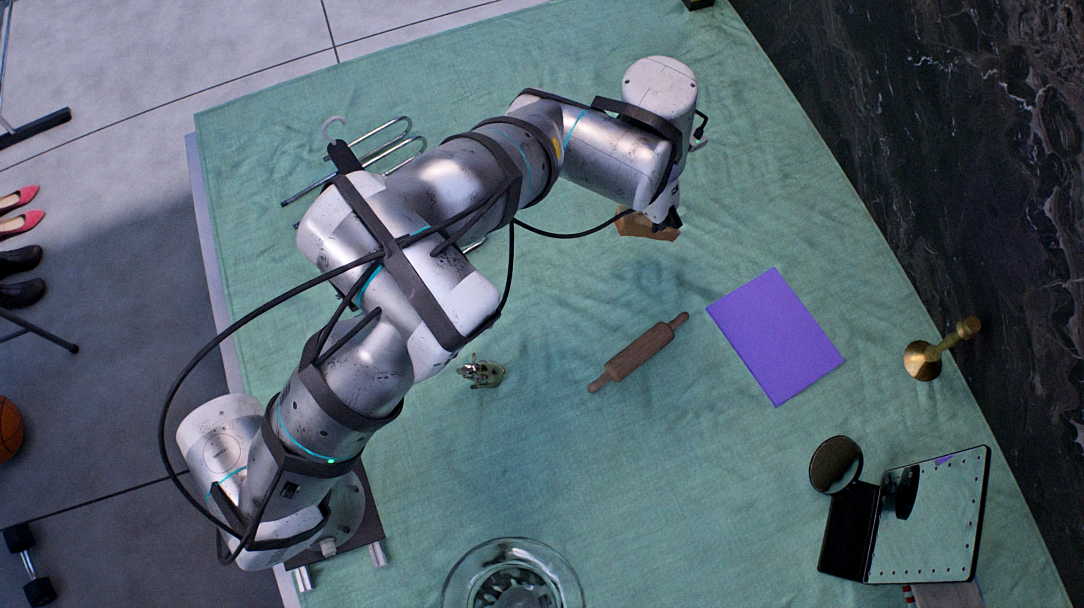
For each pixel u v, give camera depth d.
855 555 1.193
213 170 1.511
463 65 1.619
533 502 1.240
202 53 2.731
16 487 2.034
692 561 1.199
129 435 2.115
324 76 1.610
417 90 1.591
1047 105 0.921
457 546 1.209
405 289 0.614
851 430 1.287
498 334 1.362
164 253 2.369
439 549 1.207
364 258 0.604
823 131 1.531
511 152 0.771
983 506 0.905
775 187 1.492
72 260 2.360
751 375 1.330
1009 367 1.184
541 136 0.822
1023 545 1.191
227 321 1.374
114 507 2.023
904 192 1.332
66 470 2.064
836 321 1.373
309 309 1.381
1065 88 0.877
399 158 1.518
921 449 1.270
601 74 1.608
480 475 1.258
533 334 1.362
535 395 1.316
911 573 0.999
